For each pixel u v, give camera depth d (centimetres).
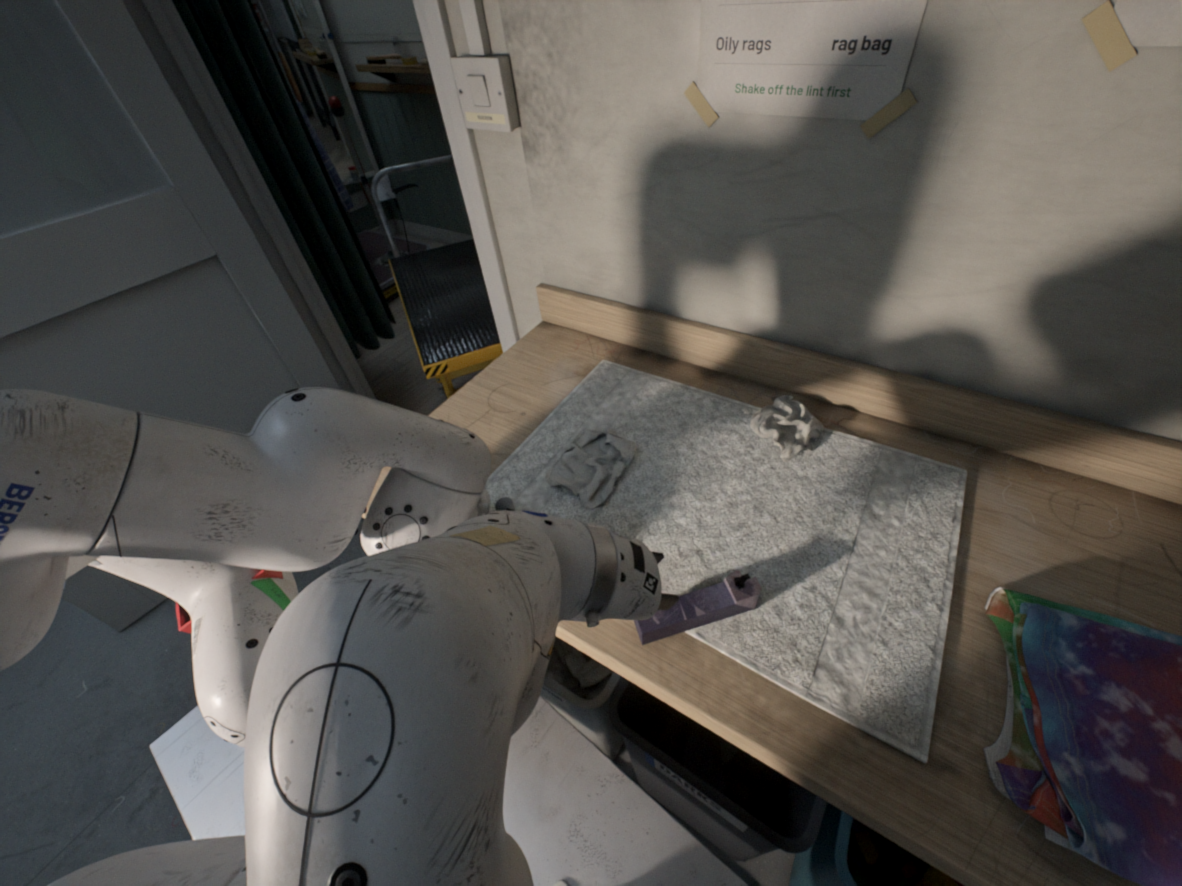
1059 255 49.2
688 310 76.7
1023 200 48.1
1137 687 41.9
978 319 56.5
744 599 47.8
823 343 68.3
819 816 66.4
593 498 61.4
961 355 59.9
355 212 323.1
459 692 13.2
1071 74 41.5
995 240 51.2
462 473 38.5
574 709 87.0
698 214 66.2
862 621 48.5
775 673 45.7
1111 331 50.8
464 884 12.3
